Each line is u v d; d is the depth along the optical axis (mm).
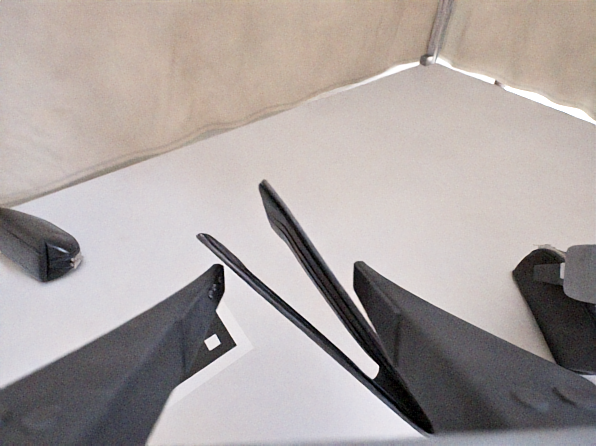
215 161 478
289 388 263
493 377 56
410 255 351
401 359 86
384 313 97
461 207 399
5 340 297
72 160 441
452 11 653
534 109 557
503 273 332
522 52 574
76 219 403
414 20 642
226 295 323
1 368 280
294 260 351
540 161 458
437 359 66
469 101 582
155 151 493
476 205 401
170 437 242
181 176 456
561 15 512
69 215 408
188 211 407
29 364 282
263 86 538
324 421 246
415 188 426
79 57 381
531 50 561
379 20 582
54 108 395
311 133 524
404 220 387
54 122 403
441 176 441
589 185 421
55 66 372
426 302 92
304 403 255
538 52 556
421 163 462
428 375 70
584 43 502
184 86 470
